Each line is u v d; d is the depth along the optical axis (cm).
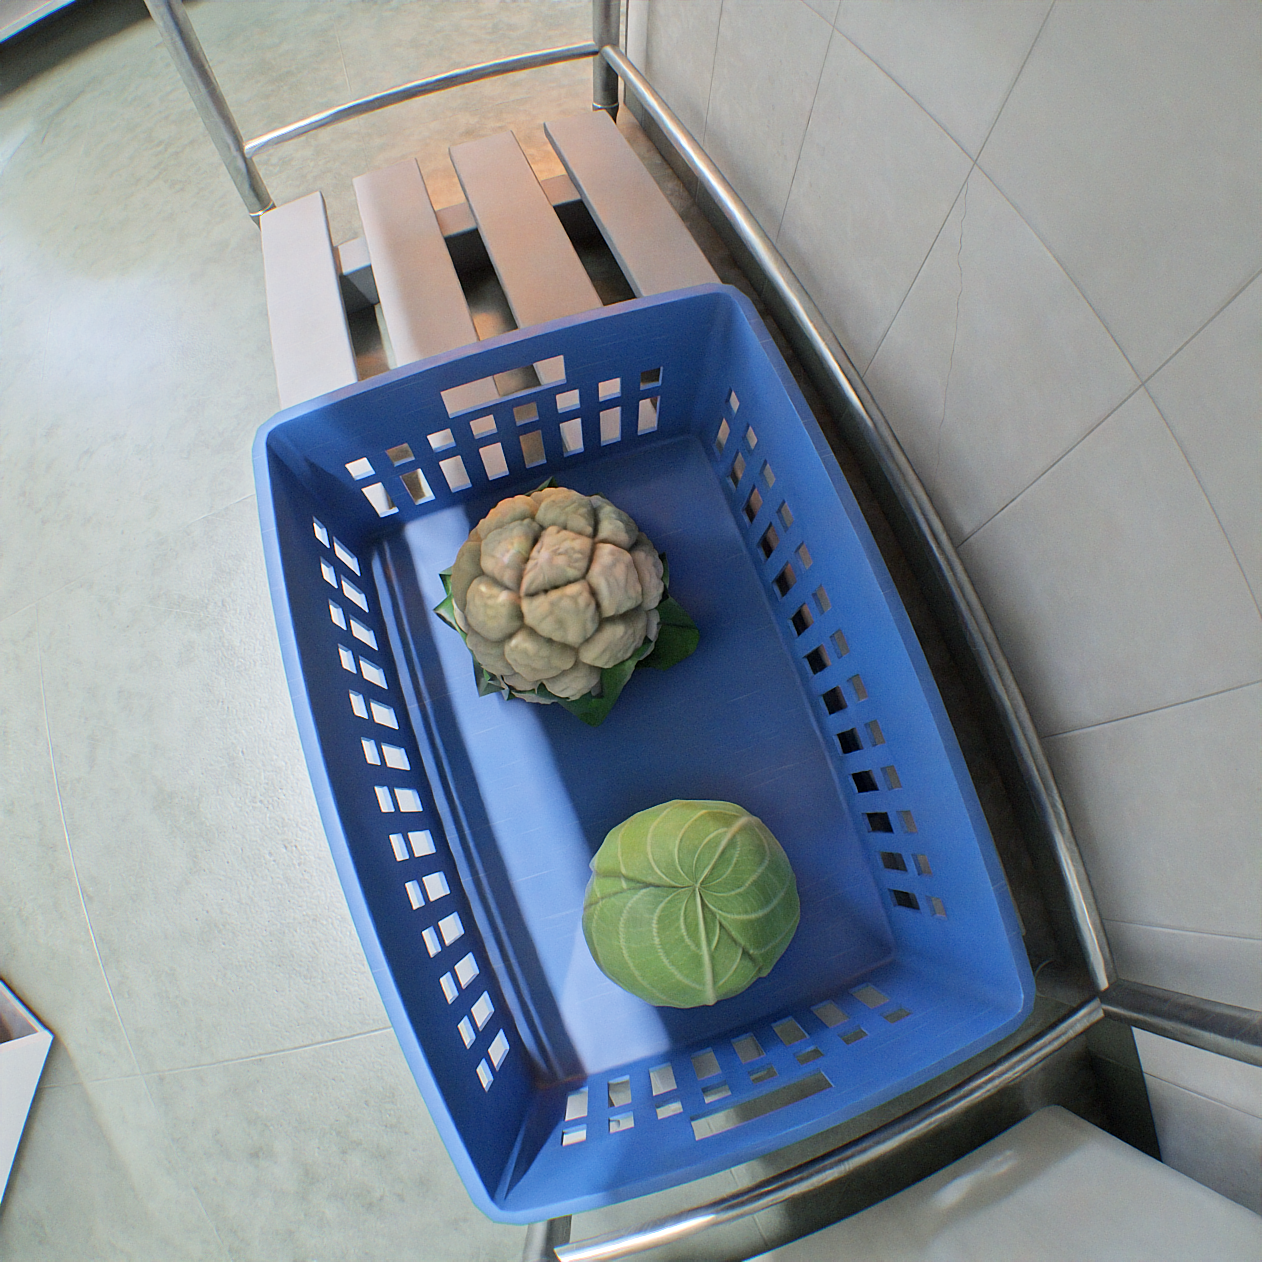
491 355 45.1
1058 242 36.2
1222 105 20.5
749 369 48.4
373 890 36.4
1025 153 34.9
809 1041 42.6
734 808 48.4
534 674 48.9
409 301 69.6
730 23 57.7
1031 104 32.1
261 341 79.7
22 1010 52.4
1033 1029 59.0
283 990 58.5
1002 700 52.5
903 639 39.9
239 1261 47.5
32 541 71.0
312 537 47.4
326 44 102.6
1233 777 35.1
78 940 57.6
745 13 54.3
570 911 53.0
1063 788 56.2
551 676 49.1
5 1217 44.0
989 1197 40.7
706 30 62.5
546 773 56.1
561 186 78.5
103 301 82.5
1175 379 31.9
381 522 60.0
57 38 116.0
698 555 61.7
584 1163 34.0
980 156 38.8
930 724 38.9
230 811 63.5
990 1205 39.6
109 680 66.6
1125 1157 36.2
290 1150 53.0
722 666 59.0
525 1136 39.2
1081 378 39.7
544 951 51.9
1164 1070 44.9
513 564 47.7
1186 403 31.8
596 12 70.6
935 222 46.9
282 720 66.5
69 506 72.5
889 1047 36.9
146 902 59.9
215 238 85.6
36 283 84.4
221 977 58.3
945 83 37.7
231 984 58.2
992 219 41.0
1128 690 44.7
